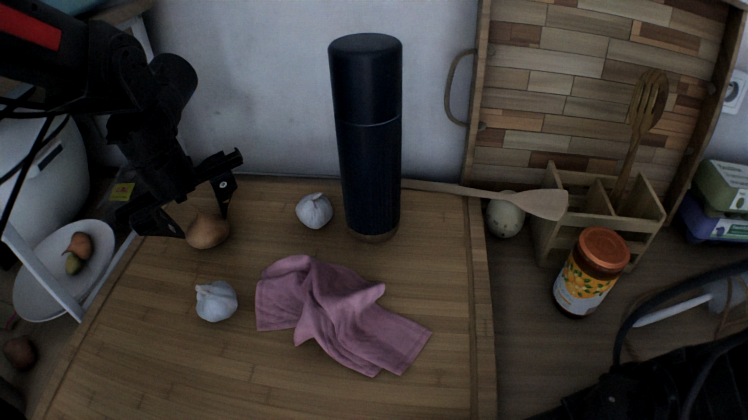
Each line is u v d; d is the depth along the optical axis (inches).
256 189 22.48
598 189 18.62
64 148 19.43
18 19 5.84
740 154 18.98
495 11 16.55
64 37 7.50
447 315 15.57
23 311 15.74
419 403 12.73
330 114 22.99
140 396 12.66
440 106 21.53
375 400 12.90
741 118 17.26
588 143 20.01
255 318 15.72
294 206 21.17
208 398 12.86
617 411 7.85
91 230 21.08
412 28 18.53
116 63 9.50
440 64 19.72
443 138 23.03
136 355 14.08
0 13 5.24
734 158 19.34
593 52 16.76
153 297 16.50
